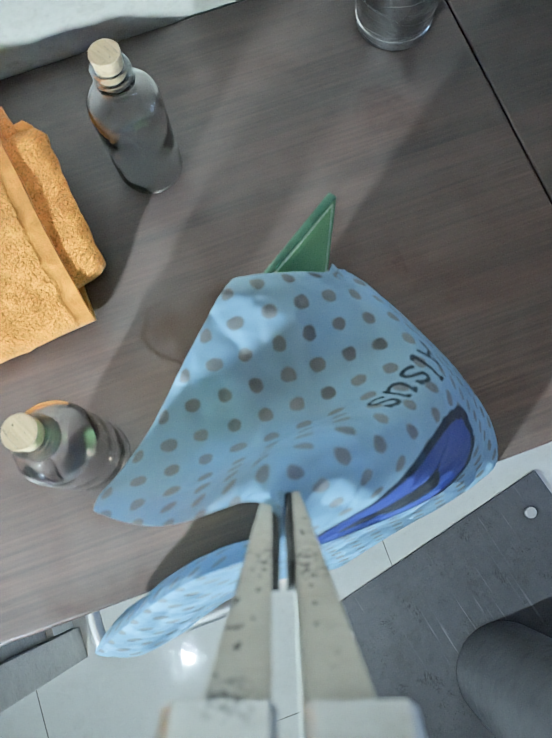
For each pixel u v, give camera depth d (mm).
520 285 364
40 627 327
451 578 996
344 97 397
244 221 379
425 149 387
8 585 333
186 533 337
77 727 971
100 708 977
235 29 411
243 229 377
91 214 382
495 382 351
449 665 966
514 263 368
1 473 347
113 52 290
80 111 400
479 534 1010
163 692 980
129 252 376
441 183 381
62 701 981
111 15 395
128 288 371
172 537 336
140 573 333
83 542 337
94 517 340
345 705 90
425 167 384
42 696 983
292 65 403
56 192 340
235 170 387
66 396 356
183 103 399
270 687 98
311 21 411
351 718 88
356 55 404
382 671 967
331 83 400
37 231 335
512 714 710
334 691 97
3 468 348
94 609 329
